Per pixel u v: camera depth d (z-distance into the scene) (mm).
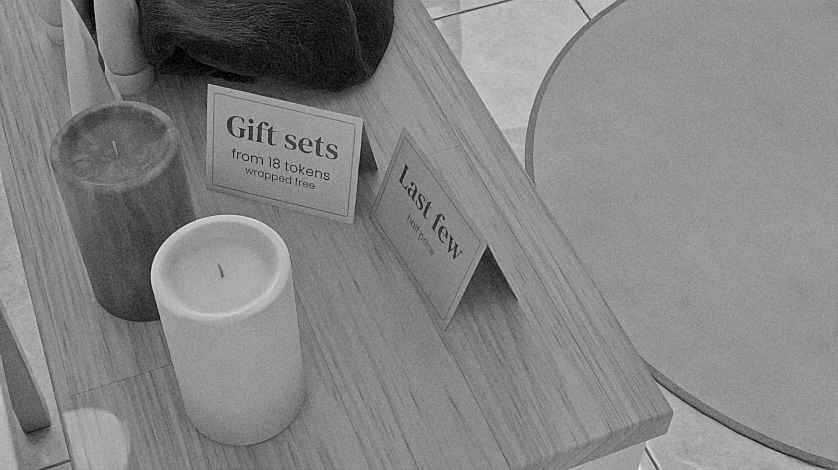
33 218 754
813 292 1642
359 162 781
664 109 1867
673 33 1981
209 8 804
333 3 812
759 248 1691
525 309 712
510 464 647
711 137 1829
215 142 751
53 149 633
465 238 672
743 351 1579
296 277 726
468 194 770
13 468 631
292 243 743
